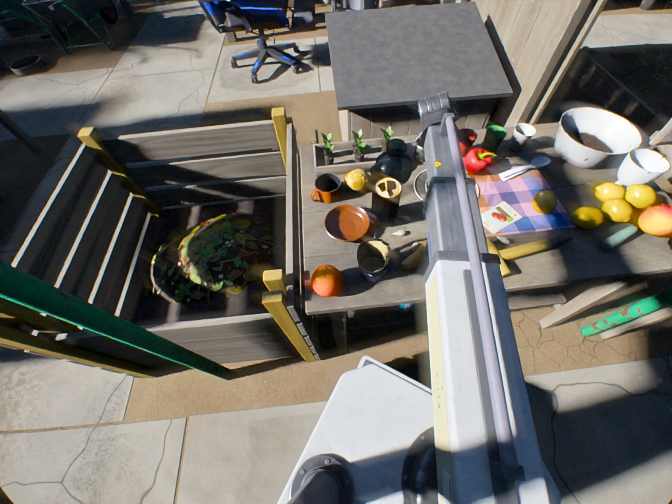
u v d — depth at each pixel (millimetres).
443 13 1671
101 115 2516
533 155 1001
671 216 721
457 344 363
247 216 1398
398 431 443
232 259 1227
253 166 1337
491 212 866
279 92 2595
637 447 1123
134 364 1202
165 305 1215
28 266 870
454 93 1461
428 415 453
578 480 1078
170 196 1439
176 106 2543
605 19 3202
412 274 773
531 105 1441
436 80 1492
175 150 1219
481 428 313
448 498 306
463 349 359
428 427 445
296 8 2488
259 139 1219
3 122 2048
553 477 1087
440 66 1526
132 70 2934
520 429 311
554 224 841
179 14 3693
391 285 758
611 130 980
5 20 3615
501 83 1482
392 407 462
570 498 1051
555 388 1251
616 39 2940
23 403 1290
